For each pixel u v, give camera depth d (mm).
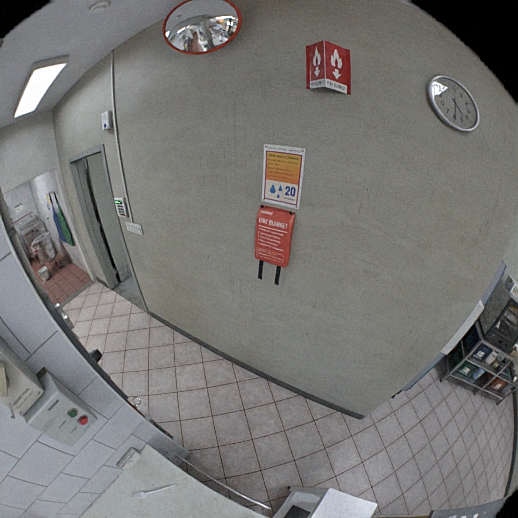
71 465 441
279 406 1858
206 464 1457
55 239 3971
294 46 432
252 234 1201
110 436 607
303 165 813
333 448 1484
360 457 1363
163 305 2361
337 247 964
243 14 351
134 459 725
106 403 559
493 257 431
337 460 1389
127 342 2422
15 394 228
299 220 996
